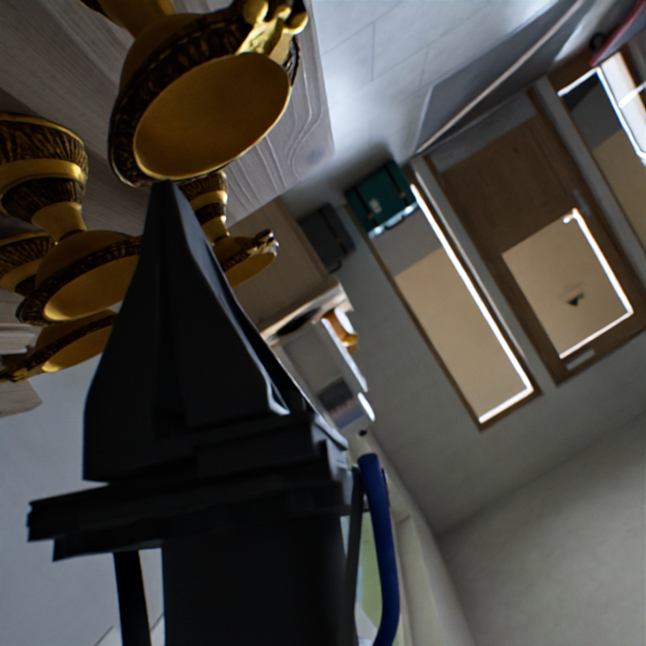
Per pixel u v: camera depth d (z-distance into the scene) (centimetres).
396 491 313.0
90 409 11.7
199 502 10.6
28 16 20.1
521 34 252.5
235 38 14.3
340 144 250.8
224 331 11.8
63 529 11.6
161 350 12.2
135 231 39.6
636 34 351.9
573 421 376.7
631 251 365.5
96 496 11.8
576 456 374.0
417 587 231.4
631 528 263.4
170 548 13.0
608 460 341.5
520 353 375.9
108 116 25.6
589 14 296.6
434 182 358.9
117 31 21.8
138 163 17.0
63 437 56.1
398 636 183.2
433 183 358.9
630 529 263.1
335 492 11.9
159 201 13.5
